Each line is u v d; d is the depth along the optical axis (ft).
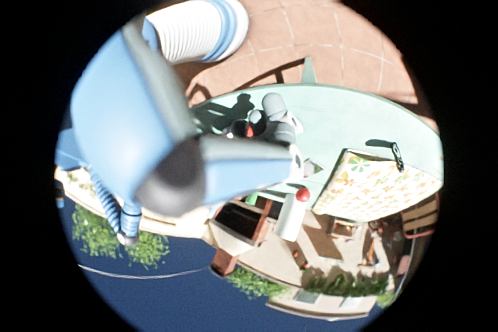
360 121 0.360
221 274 7.063
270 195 2.496
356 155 0.545
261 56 1.636
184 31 0.490
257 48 1.461
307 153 0.809
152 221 5.787
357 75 0.967
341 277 4.372
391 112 0.181
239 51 1.622
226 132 0.837
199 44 0.887
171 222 7.319
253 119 0.371
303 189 1.275
